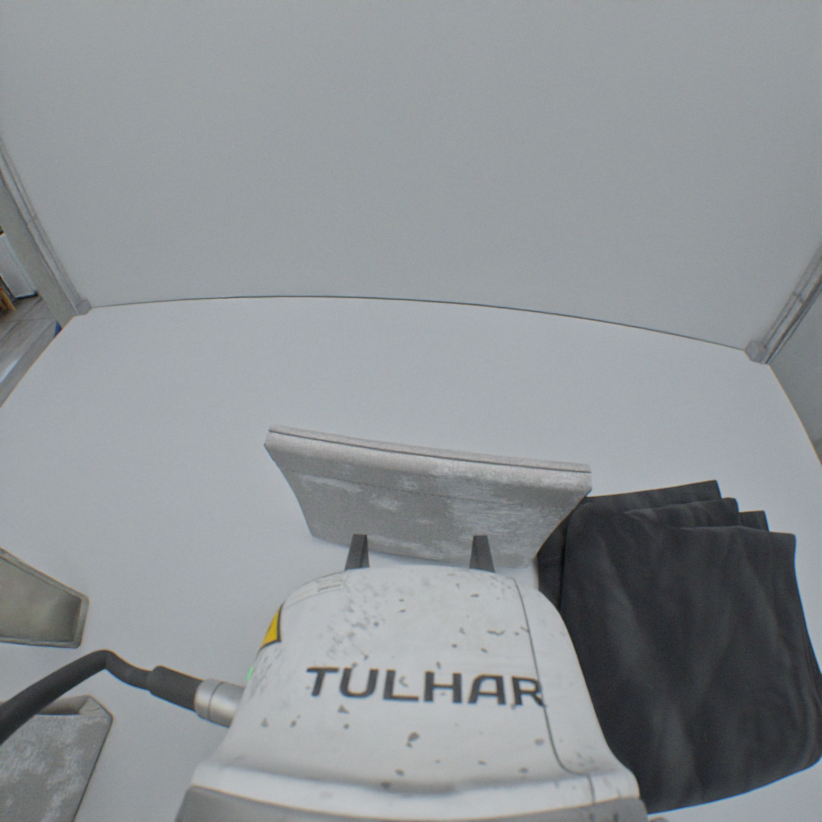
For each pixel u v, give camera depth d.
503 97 0.182
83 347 0.326
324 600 0.064
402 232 0.282
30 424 0.247
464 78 0.176
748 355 0.283
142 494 0.206
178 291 0.357
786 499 0.174
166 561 0.176
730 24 0.086
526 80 0.168
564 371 0.271
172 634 0.147
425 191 0.250
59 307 0.720
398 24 0.149
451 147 0.219
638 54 0.130
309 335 0.307
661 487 0.200
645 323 0.304
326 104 0.200
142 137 0.210
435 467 0.114
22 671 0.103
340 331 0.309
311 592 0.068
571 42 0.138
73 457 0.223
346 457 0.119
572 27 0.130
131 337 0.327
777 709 0.076
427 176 0.240
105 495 0.203
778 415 0.229
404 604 0.060
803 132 0.113
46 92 0.149
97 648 0.130
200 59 0.162
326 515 0.161
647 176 0.198
